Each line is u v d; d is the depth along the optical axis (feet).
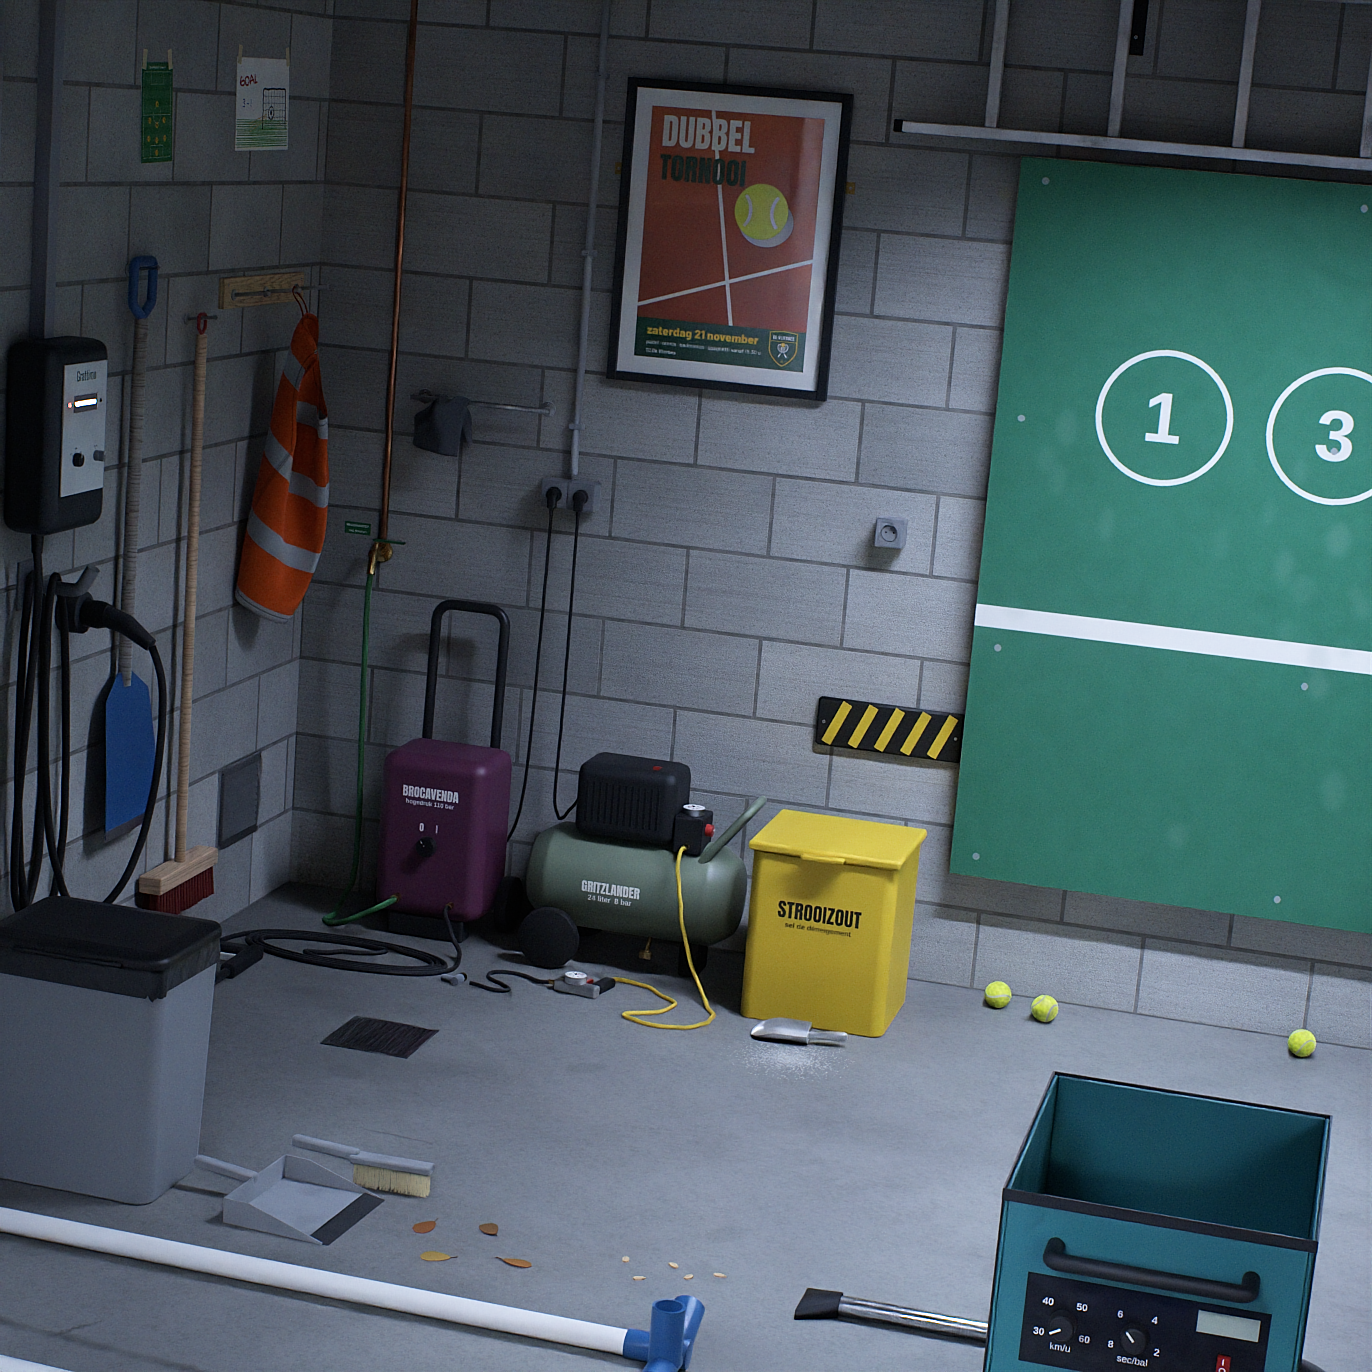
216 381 20.462
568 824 21.649
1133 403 20.367
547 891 21.402
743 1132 18.262
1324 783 20.500
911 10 20.478
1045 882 21.208
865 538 21.305
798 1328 15.335
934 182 20.666
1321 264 19.826
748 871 22.056
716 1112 18.592
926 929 21.748
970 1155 18.169
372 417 22.206
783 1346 15.092
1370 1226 17.468
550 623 22.121
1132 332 20.274
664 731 22.030
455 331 21.886
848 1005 20.368
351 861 22.973
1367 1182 18.230
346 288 22.065
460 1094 18.543
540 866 21.425
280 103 20.892
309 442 21.169
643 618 21.904
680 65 21.016
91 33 17.853
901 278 20.864
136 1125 16.141
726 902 21.133
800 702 21.685
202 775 21.149
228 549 21.076
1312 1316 16.022
